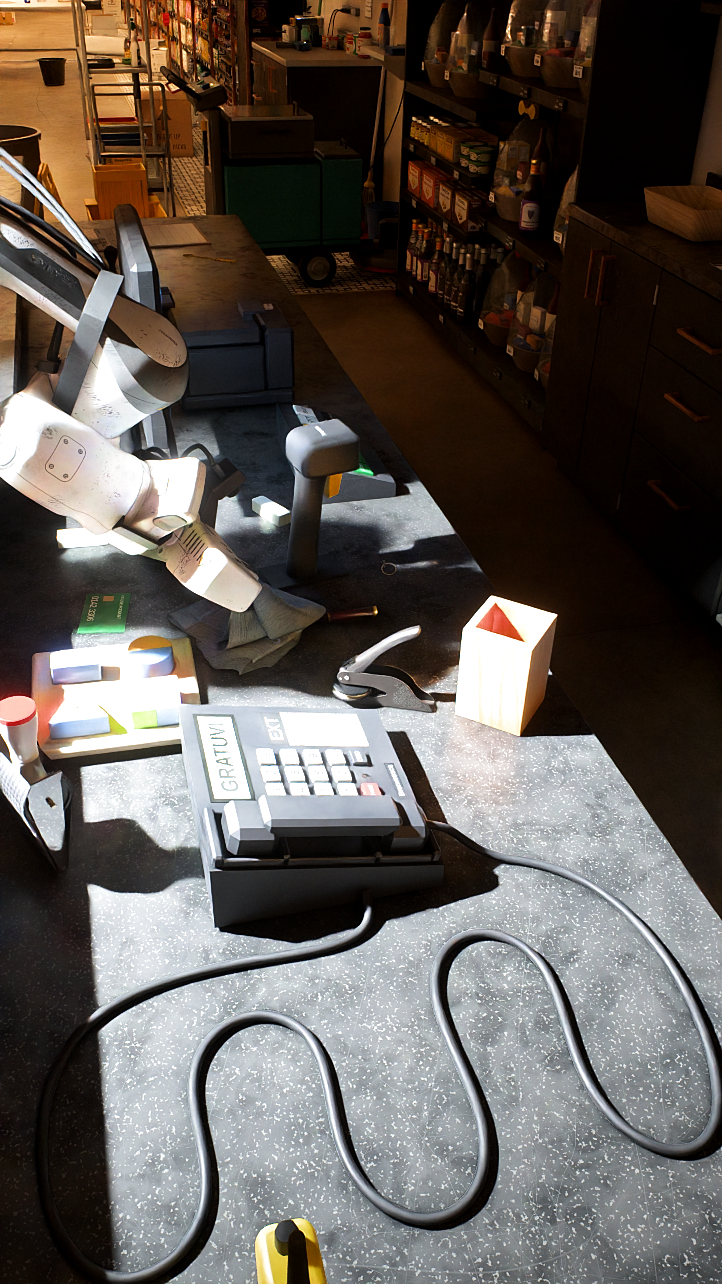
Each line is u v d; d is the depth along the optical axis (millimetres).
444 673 1168
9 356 1485
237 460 1610
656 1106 743
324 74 6211
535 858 940
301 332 2112
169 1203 679
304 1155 709
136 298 1225
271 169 5078
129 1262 648
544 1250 660
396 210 6103
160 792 1000
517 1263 653
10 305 1679
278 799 855
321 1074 752
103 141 6792
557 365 3412
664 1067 769
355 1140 718
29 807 852
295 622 1186
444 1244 662
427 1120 732
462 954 851
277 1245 543
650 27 3069
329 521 1454
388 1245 661
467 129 4519
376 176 6629
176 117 8175
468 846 923
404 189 5010
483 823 975
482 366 4305
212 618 1239
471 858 939
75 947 848
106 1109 733
